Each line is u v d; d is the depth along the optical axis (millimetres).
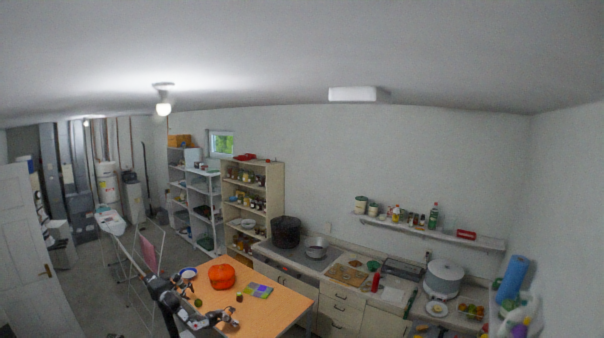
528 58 357
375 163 2268
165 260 3669
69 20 241
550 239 777
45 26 223
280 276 2455
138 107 2375
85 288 2587
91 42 360
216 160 3792
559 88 476
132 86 980
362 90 1133
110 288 2737
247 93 1593
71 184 3664
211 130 3955
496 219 1644
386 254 2312
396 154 2128
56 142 3596
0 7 99
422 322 1513
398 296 1780
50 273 1495
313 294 2212
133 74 732
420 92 1168
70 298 2294
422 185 2021
